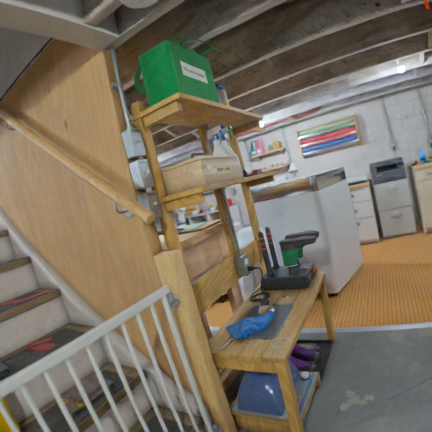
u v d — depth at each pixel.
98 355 1.239
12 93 1.372
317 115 3.839
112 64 1.010
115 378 1.105
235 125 1.602
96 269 1.221
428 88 3.098
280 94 2.329
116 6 0.770
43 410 0.919
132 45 1.283
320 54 1.711
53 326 1.302
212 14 1.066
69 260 1.325
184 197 1.000
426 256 2.378
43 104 1.221
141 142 1.017
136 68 1.295
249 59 1.485
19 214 1.534
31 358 0.999
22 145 1.382
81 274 1.294
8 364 0.962
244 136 4.007
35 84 1.236
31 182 1.389
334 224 2.275
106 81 0.990
